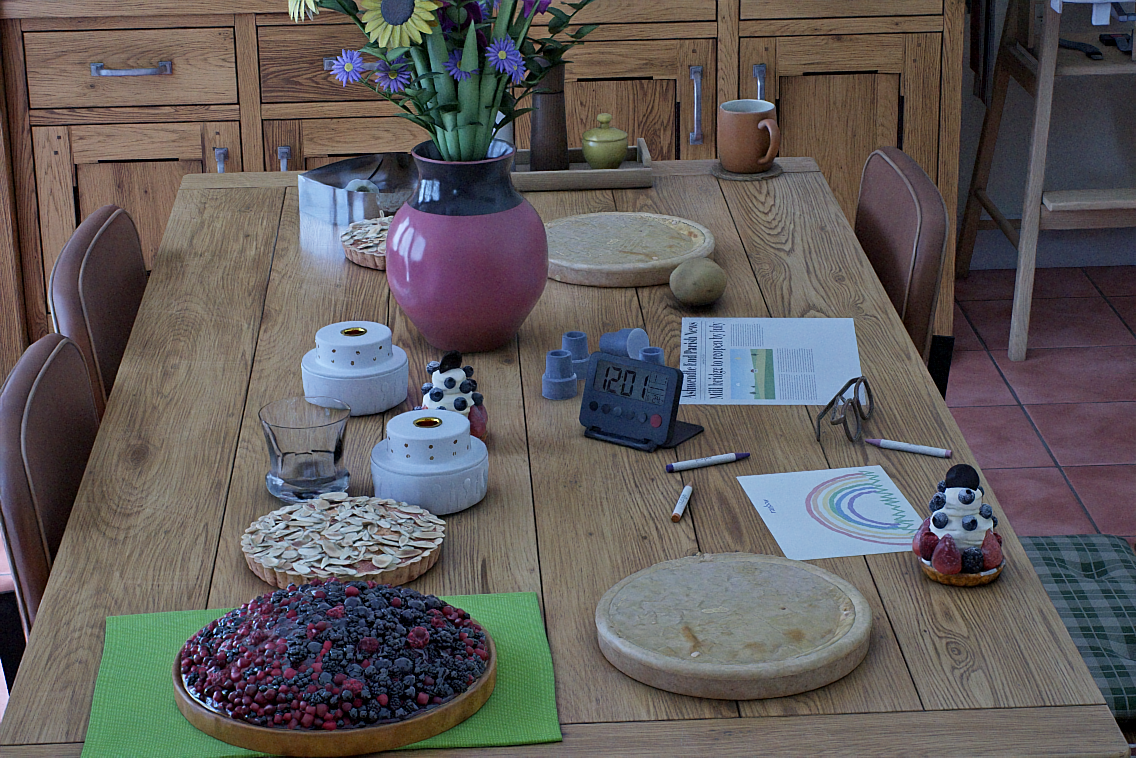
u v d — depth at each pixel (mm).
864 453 2638
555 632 2254
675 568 2308
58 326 2939
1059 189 5669
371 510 2441
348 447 2675
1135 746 2604
